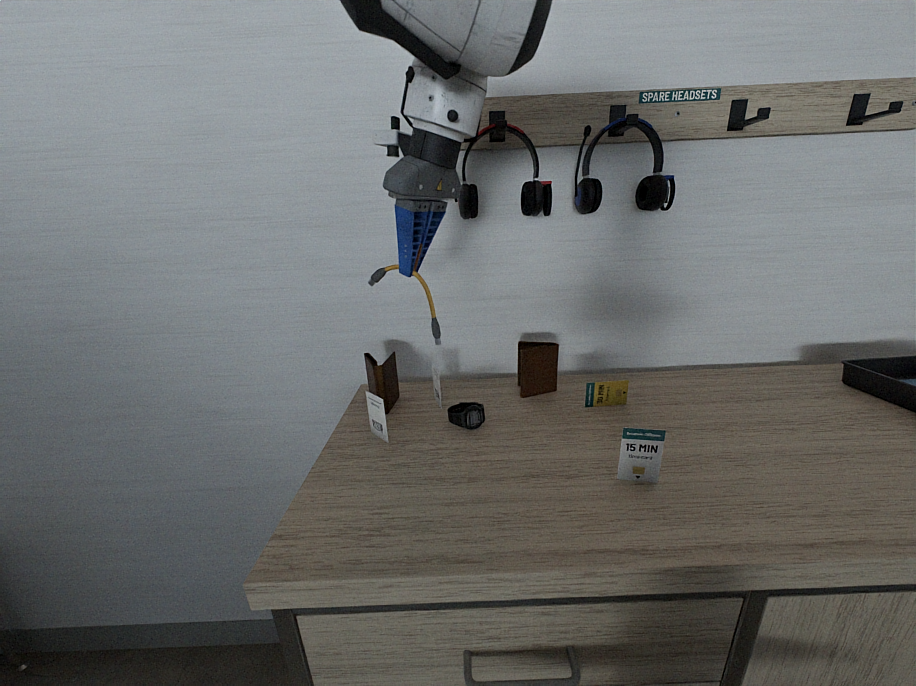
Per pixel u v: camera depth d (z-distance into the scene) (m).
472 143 0.684
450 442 0.631
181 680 1.123
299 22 0.685
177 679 1.126
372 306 0.858
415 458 0.592
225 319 0.865
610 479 0.525
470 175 0.770
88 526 1.056
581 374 0.917
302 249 0.815
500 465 0.565
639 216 0.799
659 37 0.697
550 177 0.773
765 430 0.624
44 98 0.720
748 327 0.882
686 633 0.444
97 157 0.754
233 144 0.748
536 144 0.736
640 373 0.869
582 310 0.865
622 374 0.868
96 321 0.864
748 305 0.865
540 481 0.527
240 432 0.962
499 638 0.444
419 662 0.456
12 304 0.849
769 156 0.764
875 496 0.473
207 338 0.879
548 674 0.465
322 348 0.890
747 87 0.708
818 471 0.522
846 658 0.461
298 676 0.459
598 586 0.399
